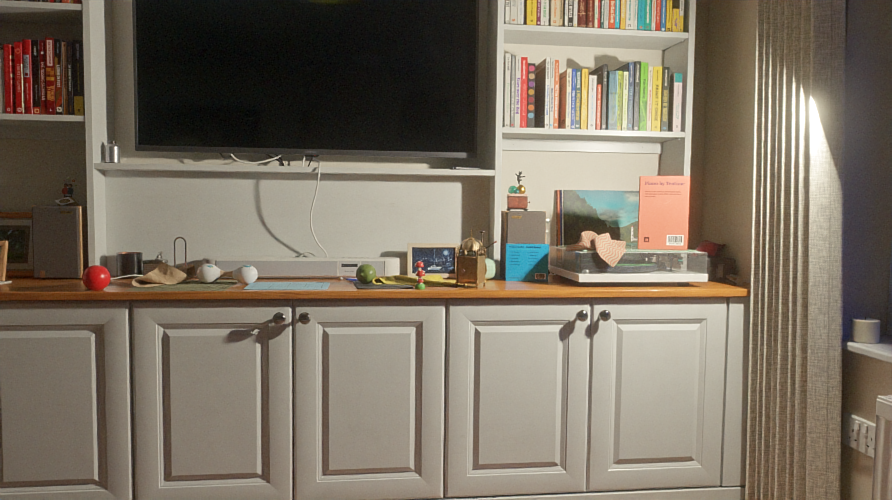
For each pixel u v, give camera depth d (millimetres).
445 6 2320
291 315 1944
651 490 2125
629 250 2121
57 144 2297
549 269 2394
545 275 2238
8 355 1851
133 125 2323
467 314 2005
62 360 1870
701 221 2609
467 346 2012
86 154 2129
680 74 2371
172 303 1896
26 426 1869
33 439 1874
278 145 2281
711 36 2539
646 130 2374
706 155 2573
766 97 1989
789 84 1889
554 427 2064
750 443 2107
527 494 2085
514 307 2022
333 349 1963
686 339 2100
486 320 2014
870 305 1895
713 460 2138
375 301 1969
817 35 1764
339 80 2292
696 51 2562
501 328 2027
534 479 2067
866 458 1756
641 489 2133
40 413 1872
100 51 2189
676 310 2088
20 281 2075
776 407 1988
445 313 2017
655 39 2382
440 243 2320
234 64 2245
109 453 1902
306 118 2287
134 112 2215
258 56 2253
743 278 2322
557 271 2297
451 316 2000
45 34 2268
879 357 1674
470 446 2039
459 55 2338
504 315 2020
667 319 2089
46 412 1874
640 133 2356
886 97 1858
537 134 2342
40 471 1882
